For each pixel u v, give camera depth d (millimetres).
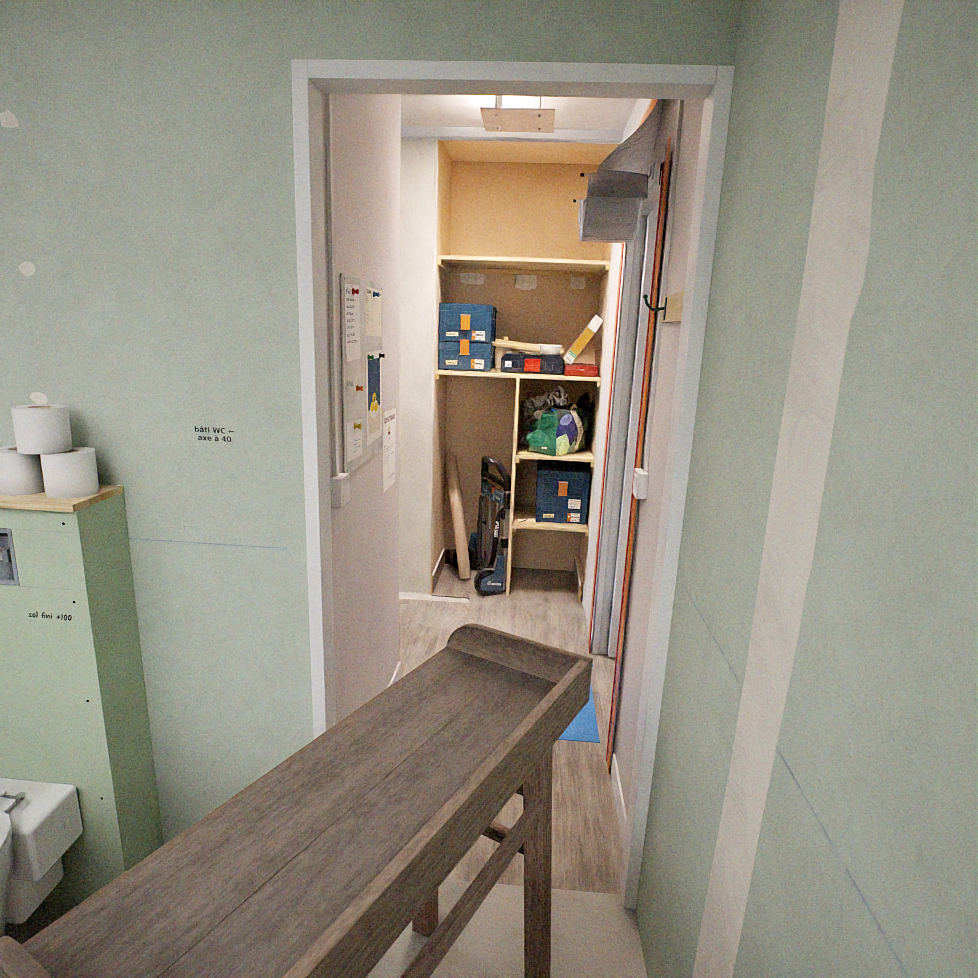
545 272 3788
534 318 3878
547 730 1220
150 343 1472
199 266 1421
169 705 1710
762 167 1059
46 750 1569
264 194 1374
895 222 649
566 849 1951
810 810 764
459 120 2971
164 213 1398
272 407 1488
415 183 3221
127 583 1601
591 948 1635
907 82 637
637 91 1307
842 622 715
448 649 1559
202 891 868
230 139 1351
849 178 750
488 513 3997
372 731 1232
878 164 687
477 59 1281
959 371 539
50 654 1500
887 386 649
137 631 1654
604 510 2975
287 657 1648
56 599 1462
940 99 582
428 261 3309
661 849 1501
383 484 2342
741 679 1030
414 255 3307
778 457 927
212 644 1655
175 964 766
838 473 744
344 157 1681
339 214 1668
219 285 1428
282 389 1476
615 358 2888
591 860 1913
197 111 1342
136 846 1693
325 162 1538
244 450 1519
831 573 748
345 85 1337
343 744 1190
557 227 3742
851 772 676
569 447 3619
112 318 1464
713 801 1136
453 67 1279
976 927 480
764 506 973
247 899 859
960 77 554
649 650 1605
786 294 929
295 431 1499
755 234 1078
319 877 899
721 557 1172
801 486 842
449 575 4093
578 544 4209
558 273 3784
